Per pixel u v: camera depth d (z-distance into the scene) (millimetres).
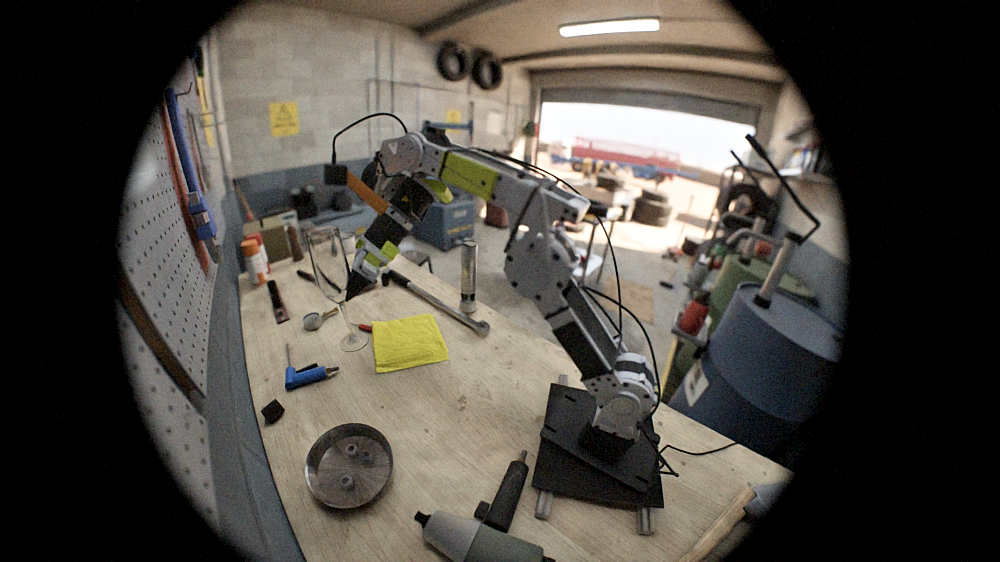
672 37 1992
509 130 4756
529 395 531
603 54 2803
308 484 290
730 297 1143
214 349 343
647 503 295
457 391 533
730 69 2181
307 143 2452
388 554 252
